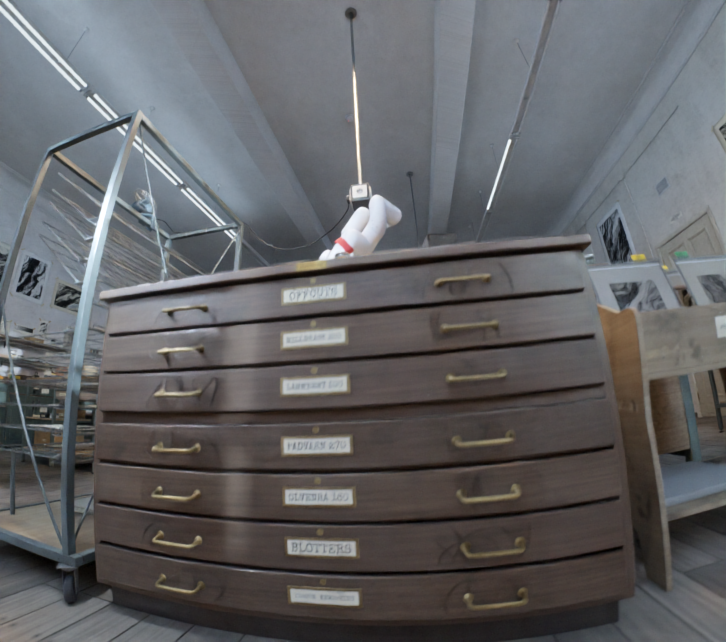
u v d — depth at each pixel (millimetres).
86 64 2530
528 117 3778
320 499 647
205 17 2291
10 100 2601
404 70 3155
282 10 2449
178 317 812
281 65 2994
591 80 3173
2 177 3527
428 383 687
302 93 3355
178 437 724
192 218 5468
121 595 671
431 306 751
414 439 659
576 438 614
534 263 728
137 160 3968
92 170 3971
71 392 794
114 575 643
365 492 642
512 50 2903
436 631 582
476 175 4904
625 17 2394
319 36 2733
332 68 3087
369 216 1485
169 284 828
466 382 677
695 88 2539
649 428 714
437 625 585
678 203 3184
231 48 2736
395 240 6824
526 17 2547
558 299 698
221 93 2931
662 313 779
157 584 602
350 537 620
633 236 4132
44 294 4310
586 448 608
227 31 2562
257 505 660
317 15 2530
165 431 732
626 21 2432
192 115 3439
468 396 669
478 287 730
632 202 4016
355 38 2781
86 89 2294
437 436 655
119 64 2635
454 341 704
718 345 745
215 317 797
